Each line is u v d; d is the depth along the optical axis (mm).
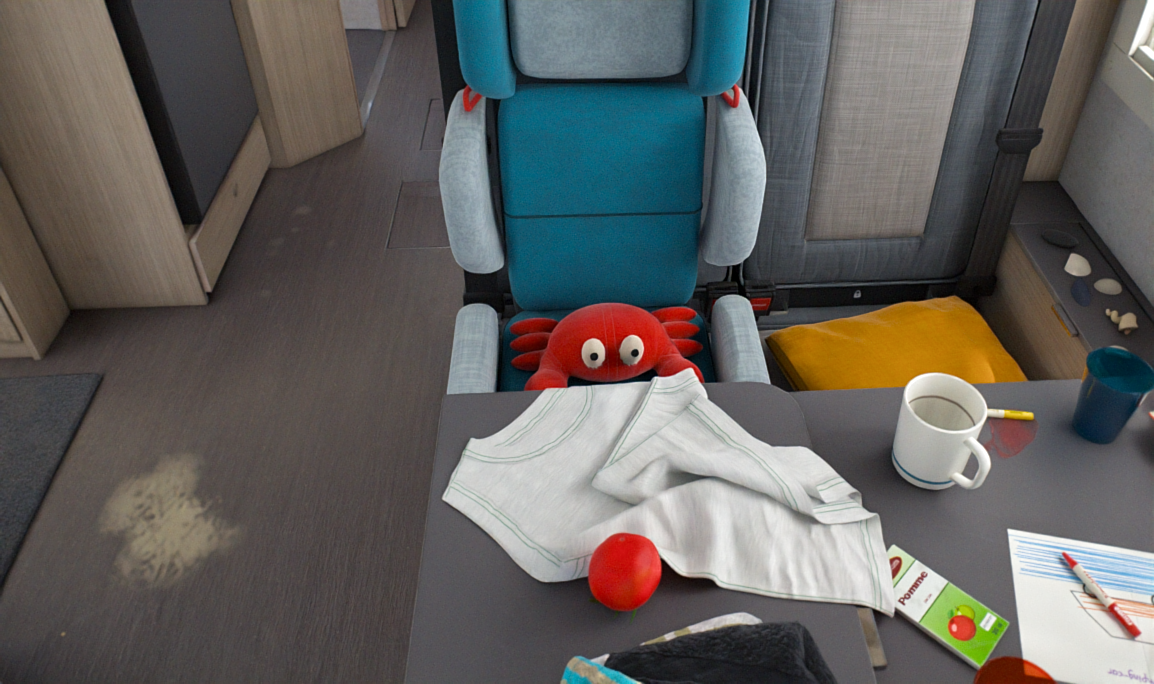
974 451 874
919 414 967
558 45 1063
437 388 2014
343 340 2120
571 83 1122
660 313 1242
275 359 2064
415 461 1856
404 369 2055
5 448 1830
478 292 1366
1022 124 1284
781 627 713
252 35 2422
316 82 2624
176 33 1995
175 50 1987
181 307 2186
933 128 1305
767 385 1014
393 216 2504
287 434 1897
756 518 852
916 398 950
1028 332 1361
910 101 1274
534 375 1139
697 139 1147
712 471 873
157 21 1905
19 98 1839
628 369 1157
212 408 1944
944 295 1505
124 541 1687
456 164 1052
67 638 1539
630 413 971
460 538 846
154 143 1967
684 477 901
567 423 957
